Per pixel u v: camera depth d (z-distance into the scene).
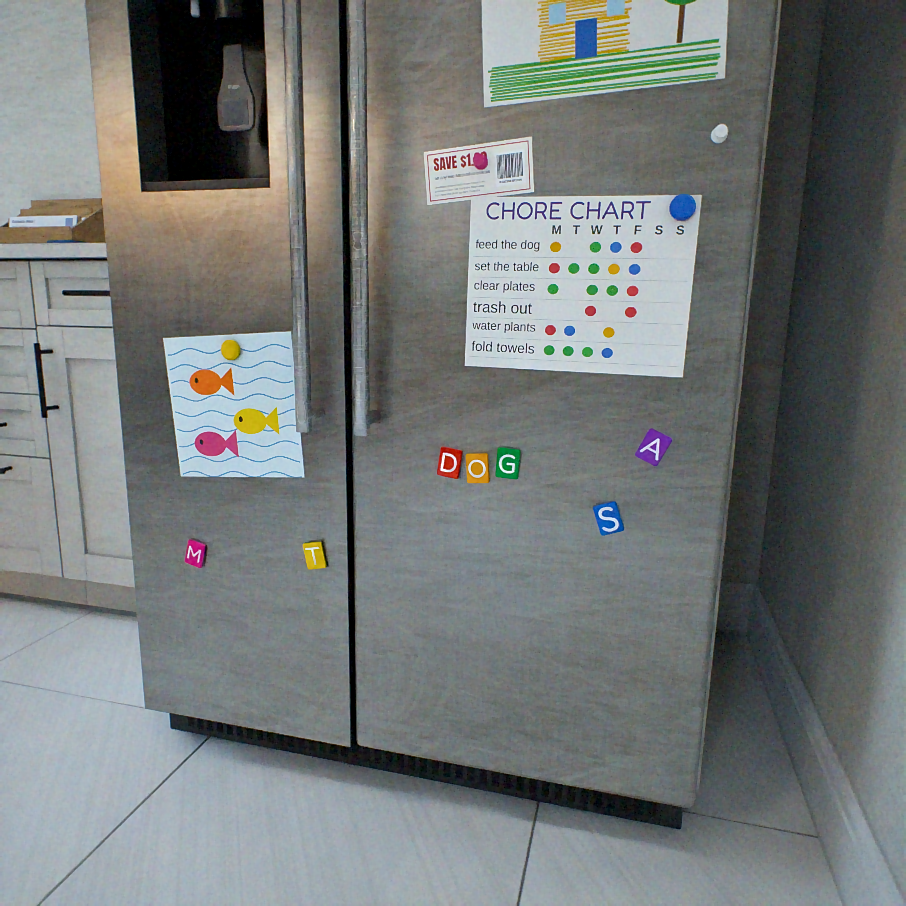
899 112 0.926
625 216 0.813
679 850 0.977
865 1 1.113
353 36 0.796
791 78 1.413
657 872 0.938
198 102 1.084
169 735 1.221
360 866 0.939
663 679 0.913
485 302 0.876
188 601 1.096
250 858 0.949
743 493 1.598
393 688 1.027
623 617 0.911
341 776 1.121
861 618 0.932
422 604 0.986
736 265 0.792
